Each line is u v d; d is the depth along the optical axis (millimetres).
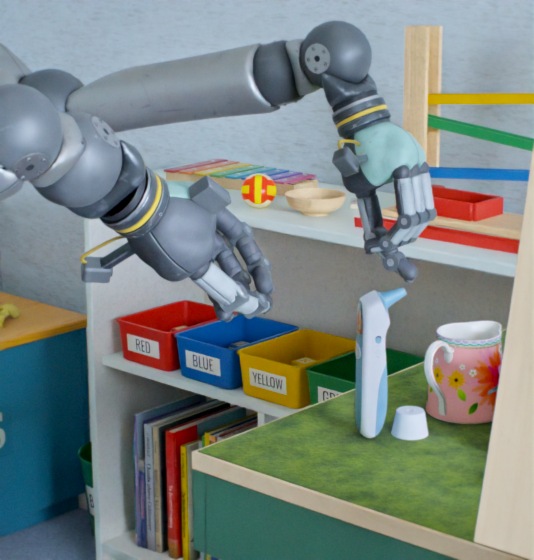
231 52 1549
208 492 1396
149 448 2861
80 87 1617
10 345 3043
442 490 1303
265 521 1350
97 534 2958
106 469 2933
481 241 2238
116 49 3140
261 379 2596
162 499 2883
